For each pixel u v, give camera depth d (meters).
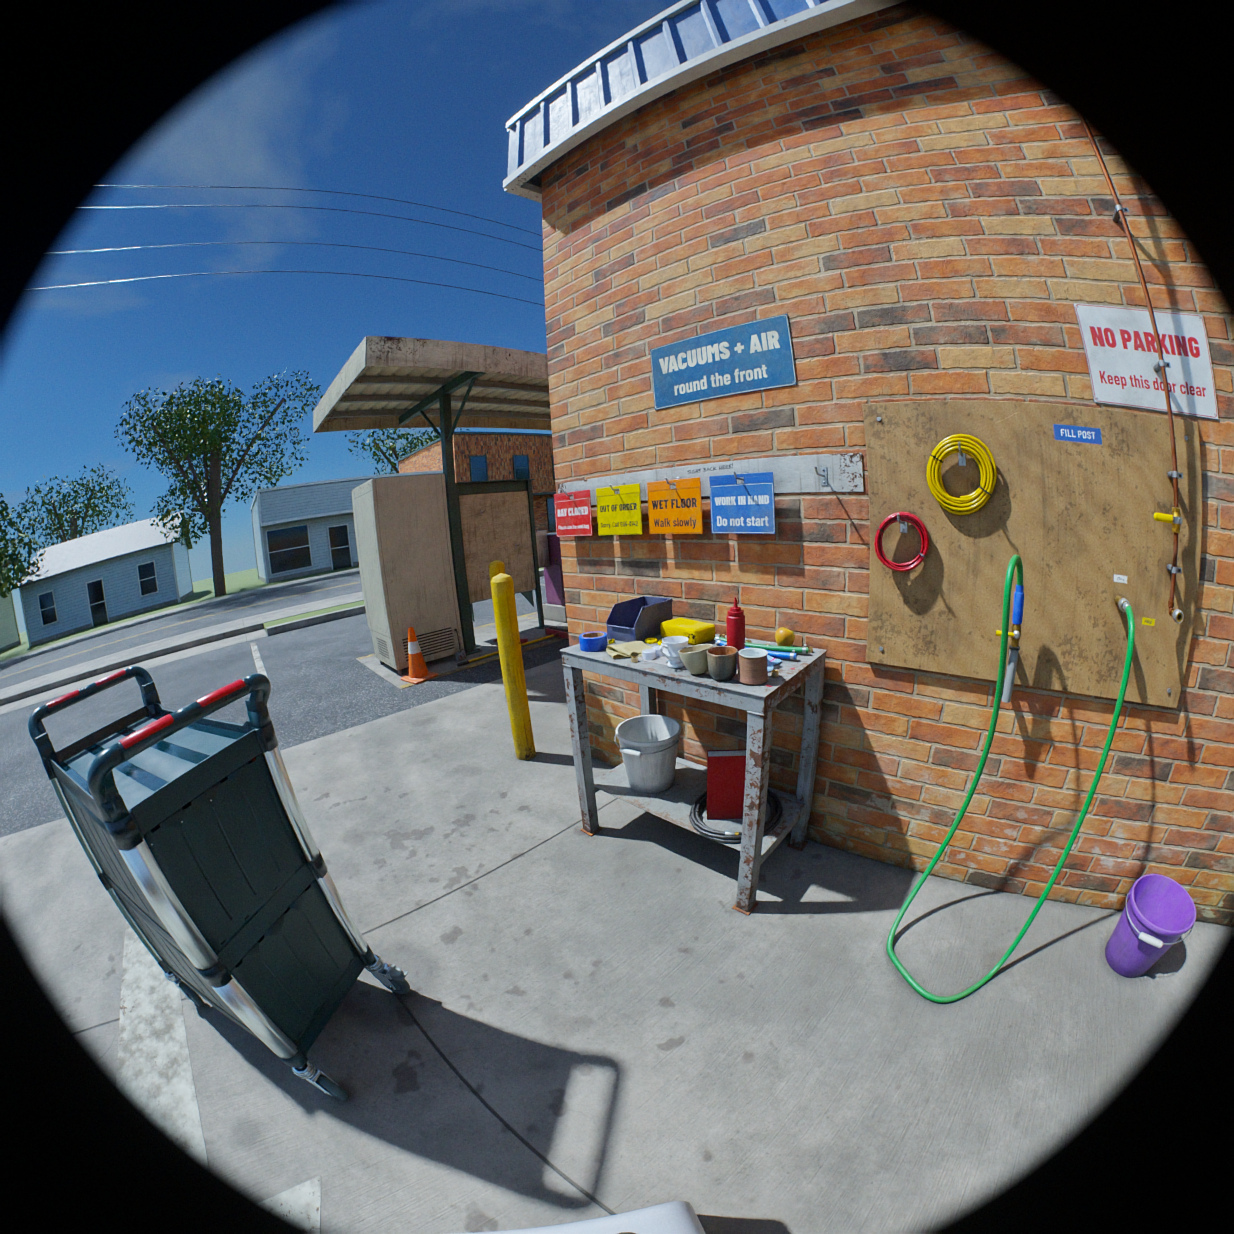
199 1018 0.640
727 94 1.022
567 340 1.991
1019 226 0.640
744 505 1.552
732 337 1.450
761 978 1.075
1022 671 1.026
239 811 0.701
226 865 0.626
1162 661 0.666
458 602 4.605
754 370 1.433
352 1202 0.306
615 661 1.539
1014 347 0.831
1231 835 0.420
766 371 1.405
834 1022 0.860
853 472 1.300
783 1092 0.679
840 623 1.447
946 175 0.713
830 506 1.385
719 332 1.477
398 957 1.167
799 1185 0.401
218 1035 0.618
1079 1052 0.394
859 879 1.401
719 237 1.347
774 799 1.631
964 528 1.087
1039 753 1.012
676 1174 0.489
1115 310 0.535
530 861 1.703
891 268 0.999
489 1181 0.453
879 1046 0.733
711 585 1.772
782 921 1.288
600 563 2.159
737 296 1.388
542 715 3.123
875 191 0.906
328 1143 0.439
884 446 1.198
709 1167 0.499
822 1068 0.722
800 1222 0.307
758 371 1.425
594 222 1.695
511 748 2.674
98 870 0.557
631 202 1.533
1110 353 0.604
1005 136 0.492
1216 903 0.412
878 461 1.224
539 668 4.116
